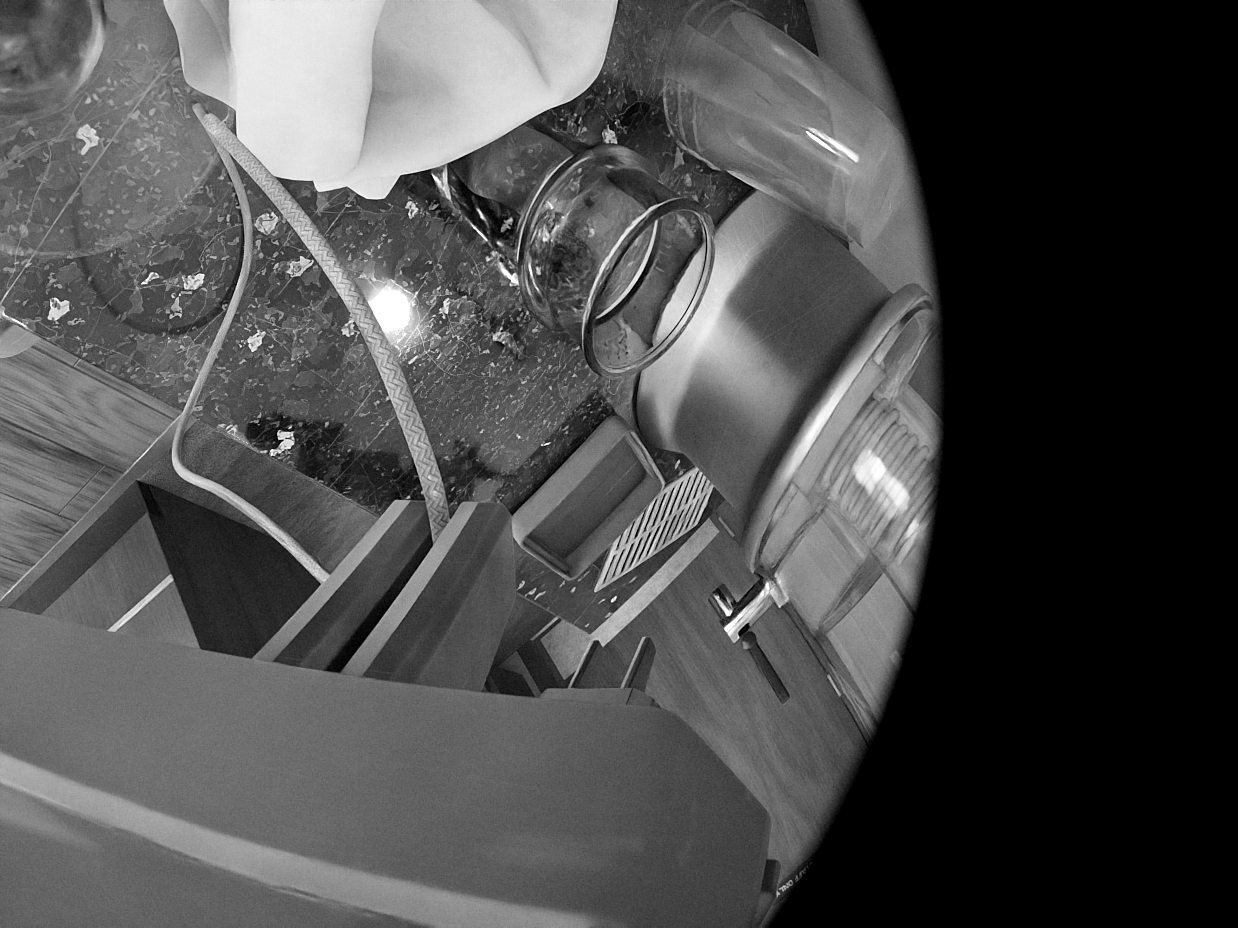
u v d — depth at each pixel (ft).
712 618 6.704
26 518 5.451
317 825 0.186
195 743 0.237
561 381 1.380
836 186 1.226
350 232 1.082
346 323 1.182
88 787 0.234
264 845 0.187
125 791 0.227
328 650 0.316
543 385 1.374
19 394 4.805
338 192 1.039
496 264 1.167
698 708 6.399
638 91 1.001
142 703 0.265
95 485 5.378
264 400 1.246
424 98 0.801
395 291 1.162
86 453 5.187
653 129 1.051
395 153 0.834
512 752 0.178
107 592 5.125
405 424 0.385
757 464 1.133
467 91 0.732
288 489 5.792
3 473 5.163
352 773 0.199
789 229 1.116
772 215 1.140
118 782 0.232
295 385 1.239
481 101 0.727
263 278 1.105
